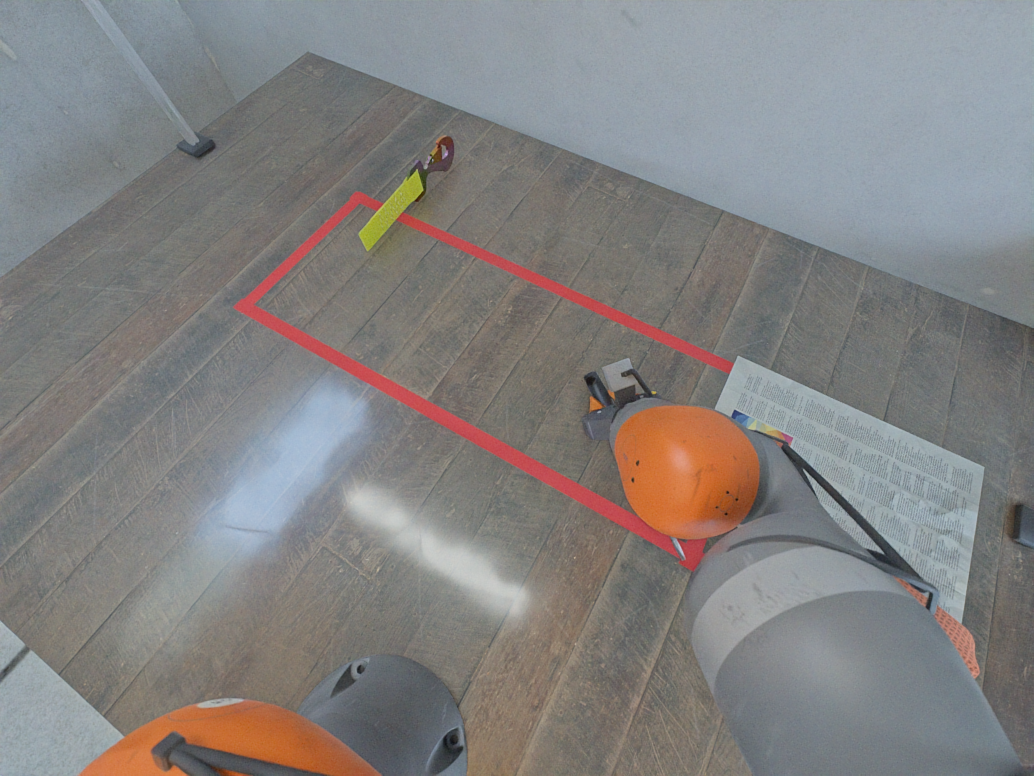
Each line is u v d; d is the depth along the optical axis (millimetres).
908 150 825
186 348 819
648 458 405
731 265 898
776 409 763
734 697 248
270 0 1333
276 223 950
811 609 235
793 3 747
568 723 577
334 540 674
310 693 579
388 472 719
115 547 671
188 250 919
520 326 837
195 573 655
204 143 1042
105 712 583
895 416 758
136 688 594
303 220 954
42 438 745
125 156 1627
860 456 727
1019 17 637
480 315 848
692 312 850
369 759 408
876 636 218
